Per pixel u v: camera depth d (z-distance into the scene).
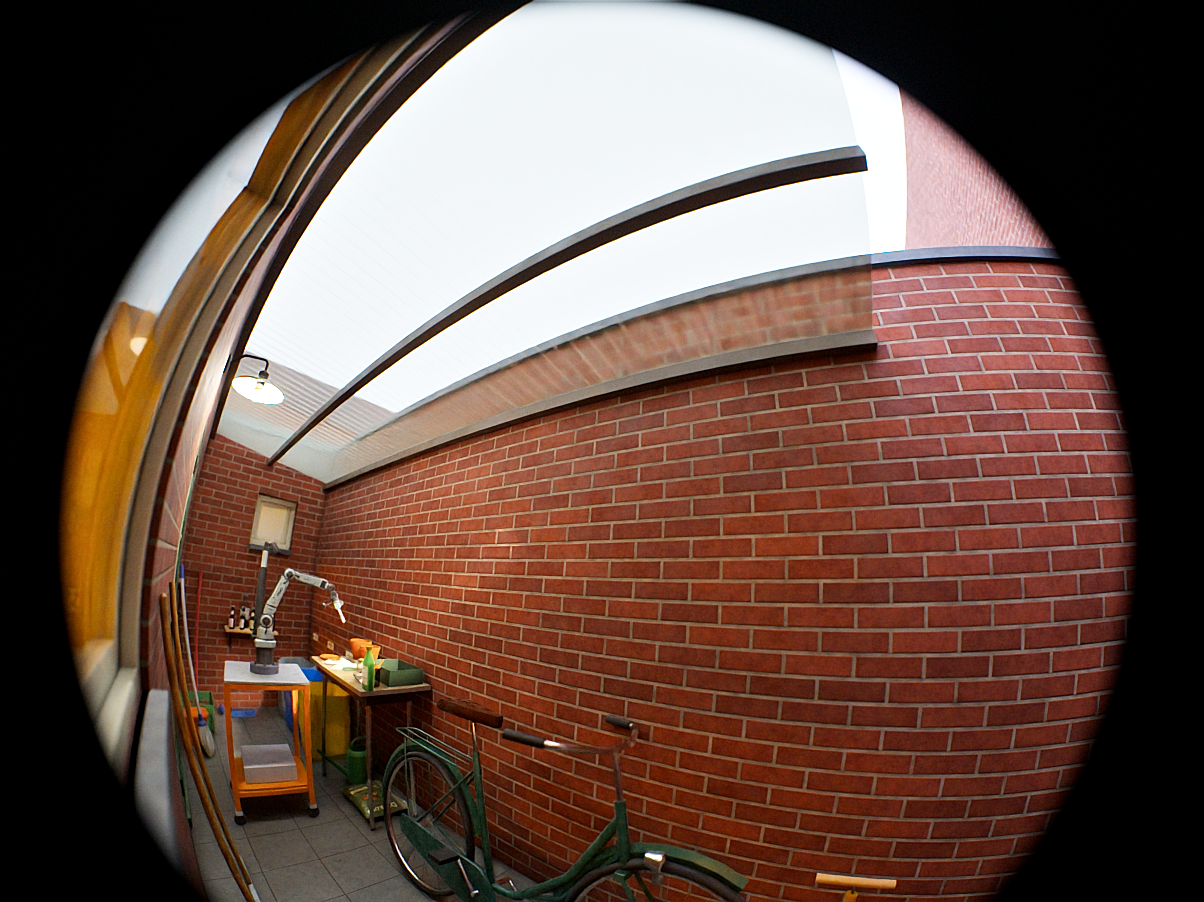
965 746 0.720
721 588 1.237
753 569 1.191
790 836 0.933
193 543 2.307
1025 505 0.732
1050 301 0.649
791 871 0.893
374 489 2.774
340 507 3.166
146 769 0.203
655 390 1.515
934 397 0.930
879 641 0.938
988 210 1.692
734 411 1.315
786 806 0.969
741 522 1.239
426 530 2.226
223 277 0.446
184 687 0.813
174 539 0.845
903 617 0.911
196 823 0.965
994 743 0.668
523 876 1.414
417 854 1.432
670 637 1.301
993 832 0.576
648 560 1.401
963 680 0.772
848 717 0.940
